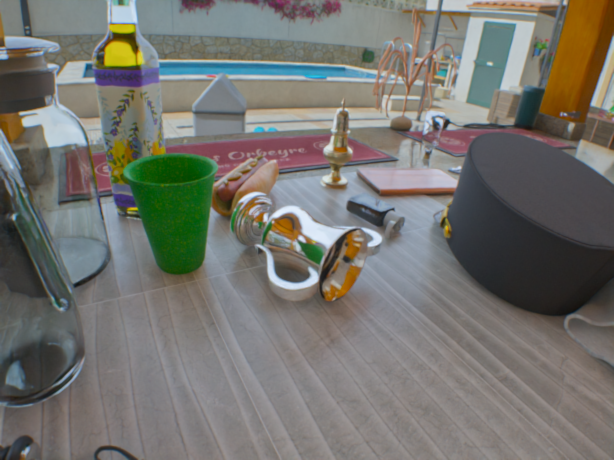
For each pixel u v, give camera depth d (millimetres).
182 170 366
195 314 314
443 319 334
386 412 245
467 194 370
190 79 5075
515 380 275
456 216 399
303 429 229
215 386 252
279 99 5919
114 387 241
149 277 352
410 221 510
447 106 8079
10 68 240
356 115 5987
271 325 311
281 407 242
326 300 330
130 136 394
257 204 387
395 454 218
